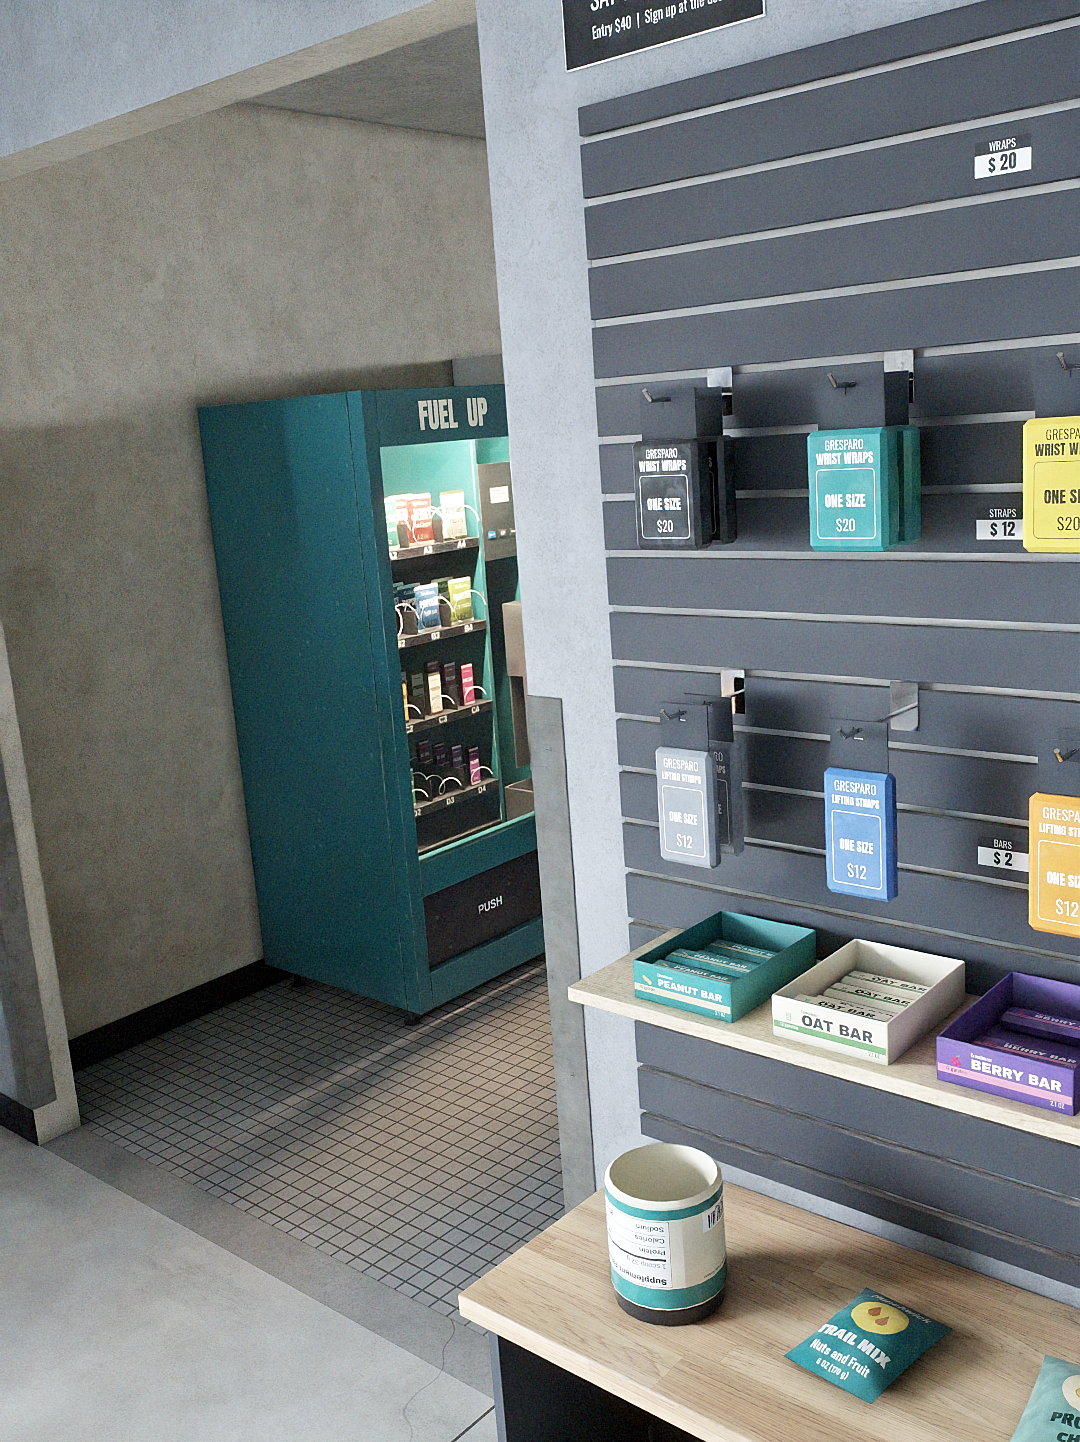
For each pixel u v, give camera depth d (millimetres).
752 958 1751
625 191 1743
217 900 4228
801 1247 1822
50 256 3637
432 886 3908
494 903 4146
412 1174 3235
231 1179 3272
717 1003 1623
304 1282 2855
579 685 1983
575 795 2033
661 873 1926
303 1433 2420
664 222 1704
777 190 1596
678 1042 1971
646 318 1765
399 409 3658
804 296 1614
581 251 1822
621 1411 2051
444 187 4697
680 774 1707
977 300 1470
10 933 3388
